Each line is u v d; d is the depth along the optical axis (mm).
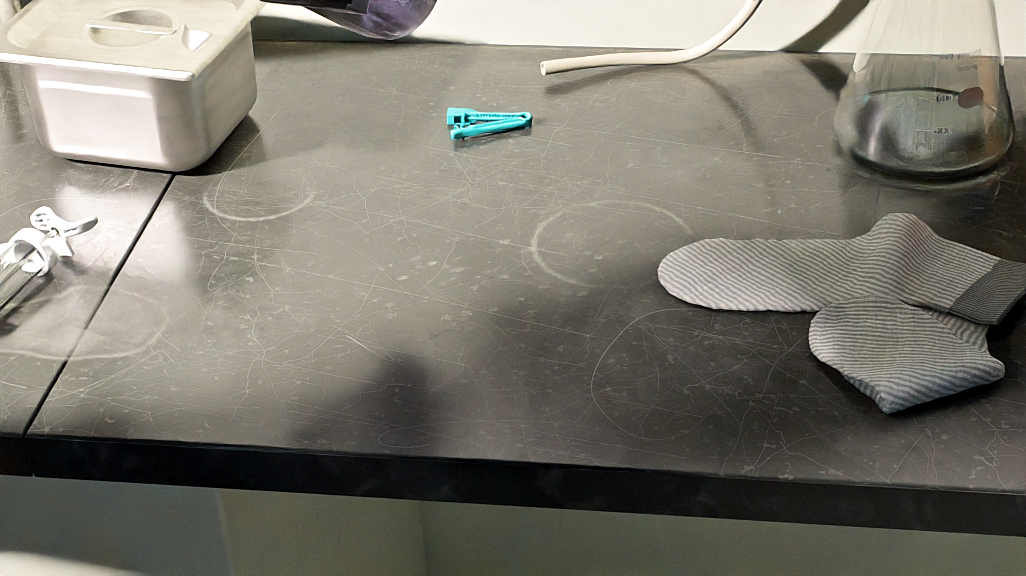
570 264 1169
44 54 1236
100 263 1195
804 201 1221
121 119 1259
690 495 996
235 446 1026
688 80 1378
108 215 1247
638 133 1312
